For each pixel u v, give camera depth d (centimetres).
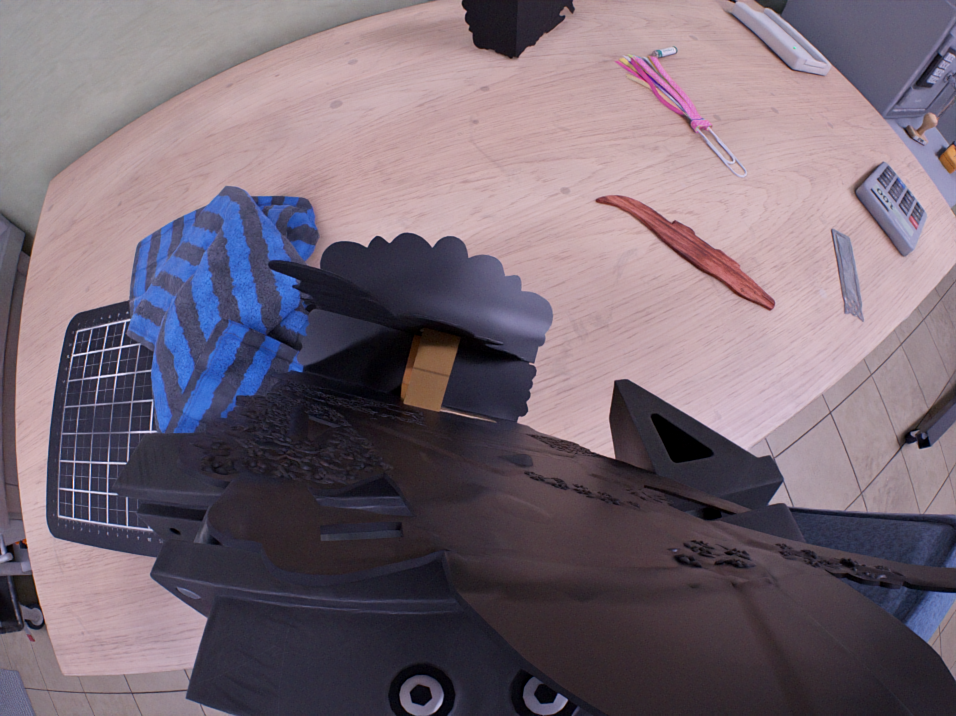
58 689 68.5
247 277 24.1
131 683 74.5
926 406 95.0
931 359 100.8
